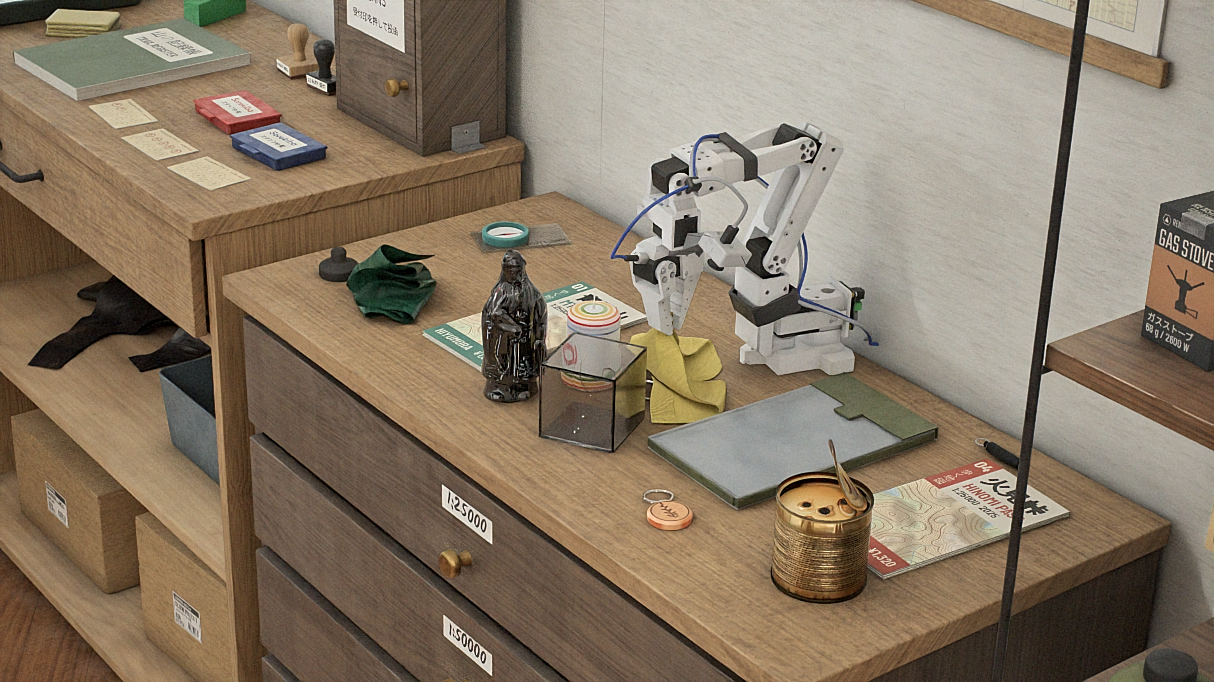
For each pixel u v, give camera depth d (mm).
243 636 2612
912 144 2061
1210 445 1380
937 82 2012
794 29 2158
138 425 2919
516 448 1982
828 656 1689
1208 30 1746
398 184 2492
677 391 2065
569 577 1893
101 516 3080
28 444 3240
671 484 1928
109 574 3126
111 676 3107
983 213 2006
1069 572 1819
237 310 2430
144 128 2597
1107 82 1845
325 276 2304
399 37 2507
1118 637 1922
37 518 3293
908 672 1743
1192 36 1760
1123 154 1851
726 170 1994
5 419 3420
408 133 2546
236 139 2530
